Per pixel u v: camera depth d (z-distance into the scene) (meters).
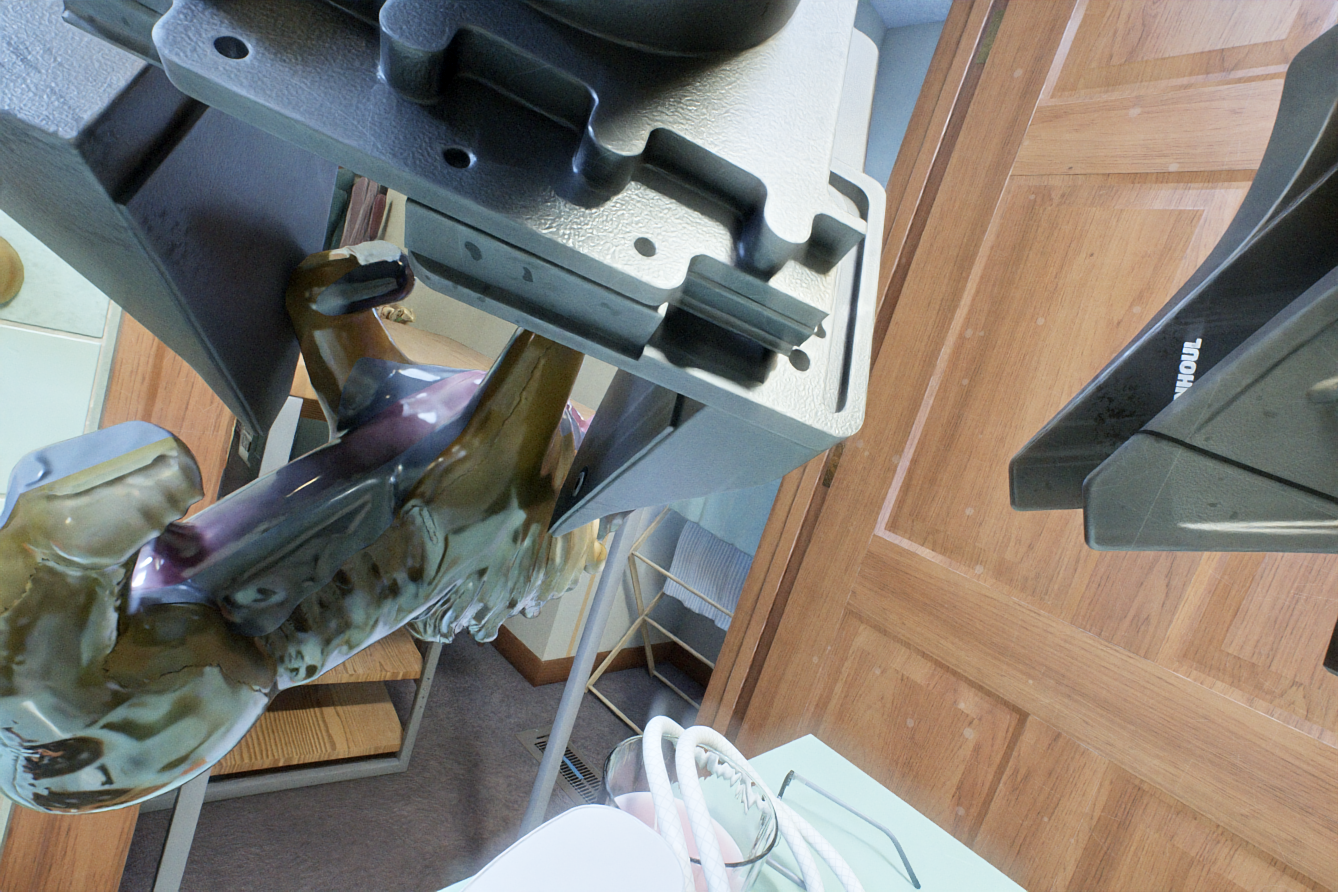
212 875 1.140
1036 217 0.992
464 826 1.415
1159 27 0.912
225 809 1.271
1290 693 0.727
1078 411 0.145
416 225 0.067
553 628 2.042
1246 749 0.742
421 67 0.059
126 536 0.079
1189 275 0.845
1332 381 0.097
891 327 1.145
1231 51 0.851
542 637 2.064
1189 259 0.847
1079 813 0.844
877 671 1.073
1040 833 0.872
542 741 1.786
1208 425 0.101
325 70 0.060
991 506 0.979
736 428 0.088
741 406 0.082
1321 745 0.703
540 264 0.069
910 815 0.700
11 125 0.065
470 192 0.061
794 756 0.742
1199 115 0.862
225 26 0.057
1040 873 0.866
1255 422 0.099
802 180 0.072
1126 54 0.936
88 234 0.080
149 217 0.078
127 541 0.080
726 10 0.069
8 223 0.378
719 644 2.407
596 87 0.065
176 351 0.105
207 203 0.088
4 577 0.078
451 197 0.061
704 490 0.108
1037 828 0.876
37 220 0.080
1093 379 0.147
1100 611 0.858
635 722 2.040
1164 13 0.911
